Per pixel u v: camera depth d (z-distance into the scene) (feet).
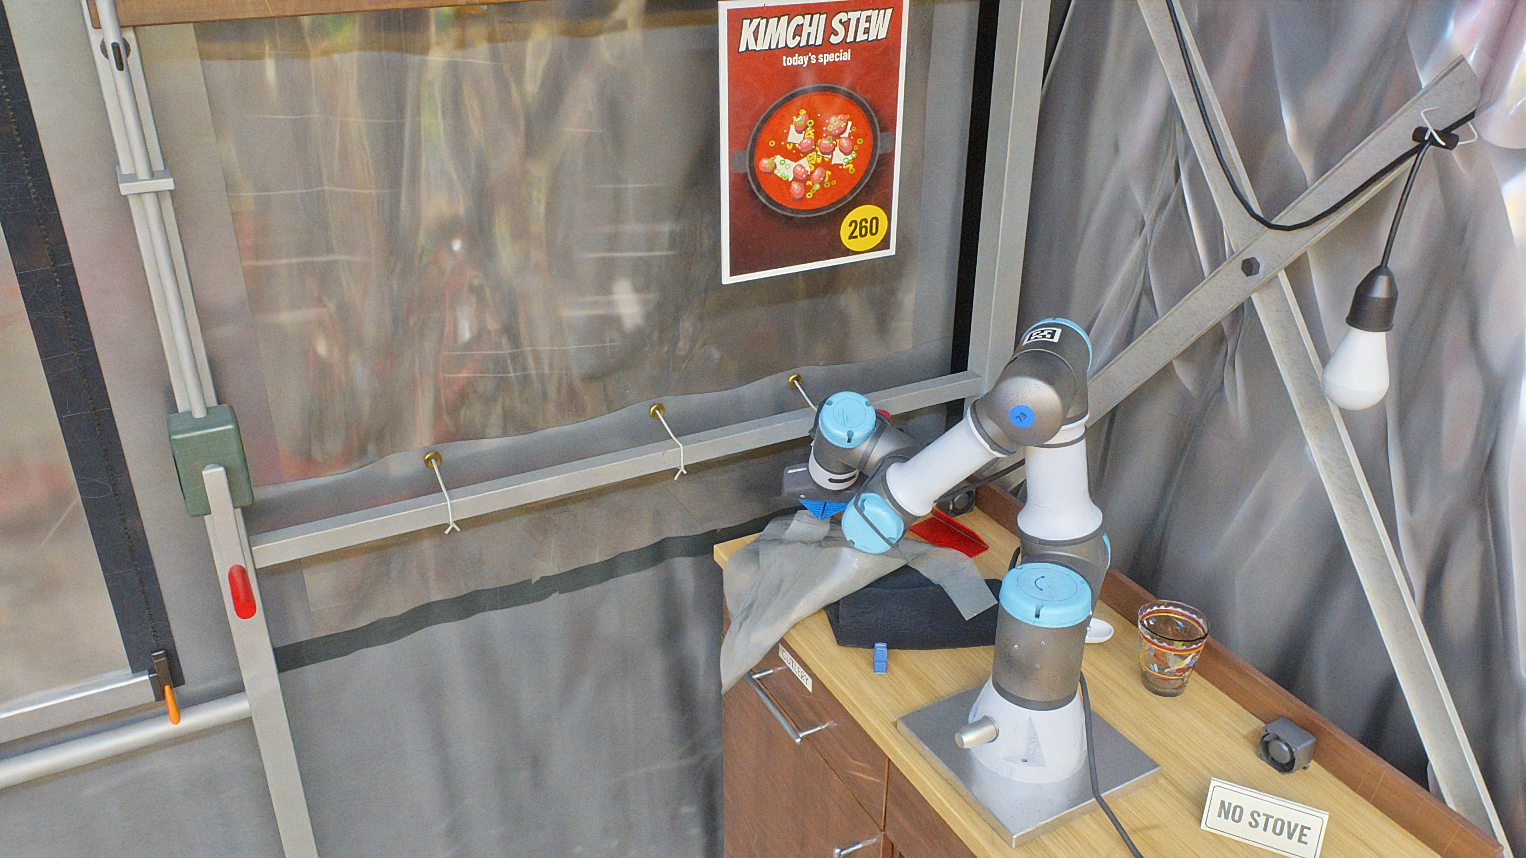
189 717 4.781
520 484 5.044
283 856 5.525
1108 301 13.492
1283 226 4.095
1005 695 4.102
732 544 5.574
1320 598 5.914
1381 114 9.073
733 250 4.804
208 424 4.152
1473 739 5.323
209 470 4.127
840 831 5.005
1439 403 5.133
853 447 4.460
